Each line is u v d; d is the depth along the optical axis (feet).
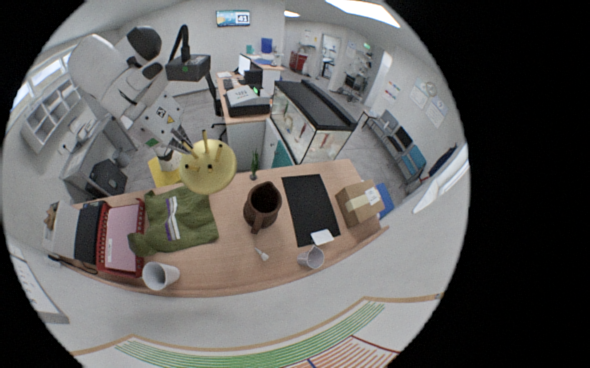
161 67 0.462
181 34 0.262
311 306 0.520
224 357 0.208
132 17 2.522
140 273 1.341
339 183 2.007
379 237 1.219
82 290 0.515
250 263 1.524
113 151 6.197
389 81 3.716
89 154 4.252
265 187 1.462
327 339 0.175
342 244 1.509
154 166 3.002
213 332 0.444
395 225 1.162
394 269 0.328
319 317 0.372
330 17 3.604
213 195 2.011
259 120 3.765
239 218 1.824
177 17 4.221
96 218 1.623
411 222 0.700
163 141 0.675
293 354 0.168
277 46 7.009
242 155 5.008
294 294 0.820
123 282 1.315
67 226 1.379
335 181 2.031
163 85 0.444
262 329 0.427
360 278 0.539
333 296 0.517
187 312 0.734
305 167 2.196
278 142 3.236
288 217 1.791
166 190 2.088
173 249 1.596
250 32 6.213
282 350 0.204
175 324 0.508
